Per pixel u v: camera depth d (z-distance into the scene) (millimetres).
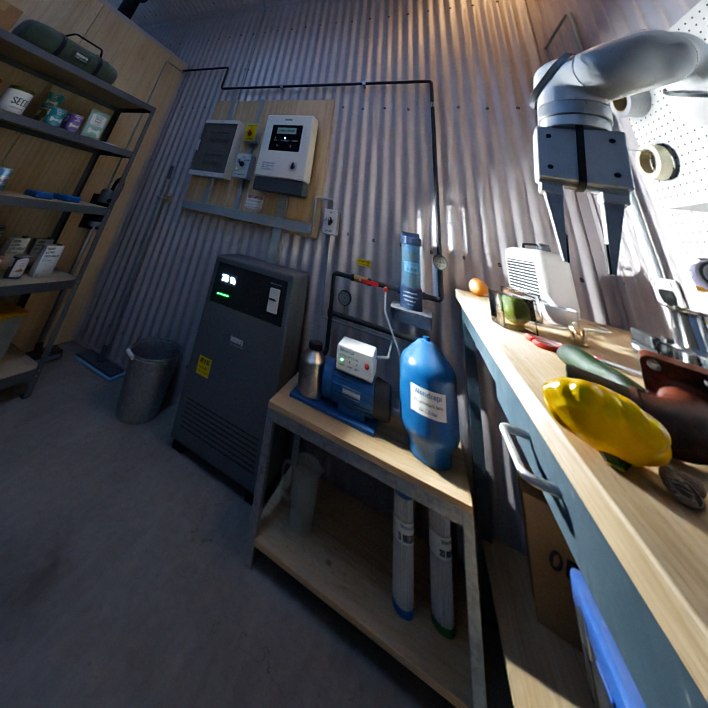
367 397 1052
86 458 1158
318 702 674
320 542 954
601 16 1201
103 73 1889
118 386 1614
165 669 679
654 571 172
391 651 739
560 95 388
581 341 671
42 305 1818
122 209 2316
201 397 1320
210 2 3202
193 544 938
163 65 2720
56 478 1059
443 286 1313
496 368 610
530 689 632
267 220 1797
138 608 769
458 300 1191
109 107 2230
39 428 1252
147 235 2083
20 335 1716
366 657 761
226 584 854
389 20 2263
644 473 252
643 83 337
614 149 343
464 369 1205
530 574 817
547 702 618
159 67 2678
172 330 1760
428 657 735
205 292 1804
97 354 1834
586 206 1297
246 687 676
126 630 727
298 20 2704
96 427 1314
